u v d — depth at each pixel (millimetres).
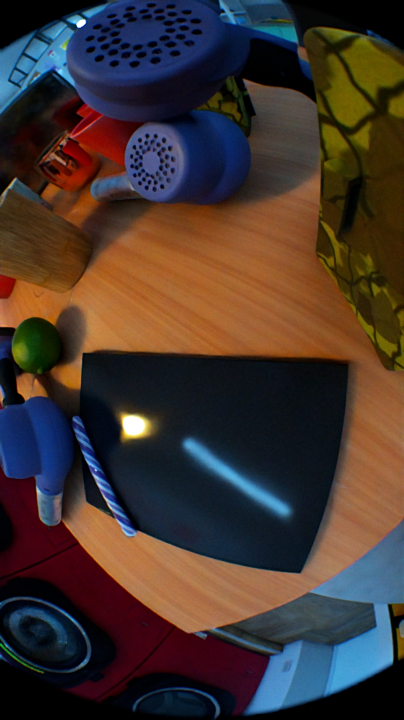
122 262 210
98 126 149
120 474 177
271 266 152
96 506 189
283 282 148
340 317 131
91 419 196
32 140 239
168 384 165
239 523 133
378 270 73
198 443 152
